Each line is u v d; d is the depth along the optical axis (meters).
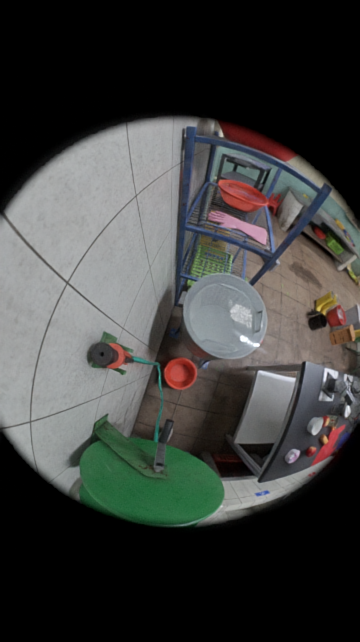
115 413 0.505
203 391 1.274
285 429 0.520
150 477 0.206
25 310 0.096
